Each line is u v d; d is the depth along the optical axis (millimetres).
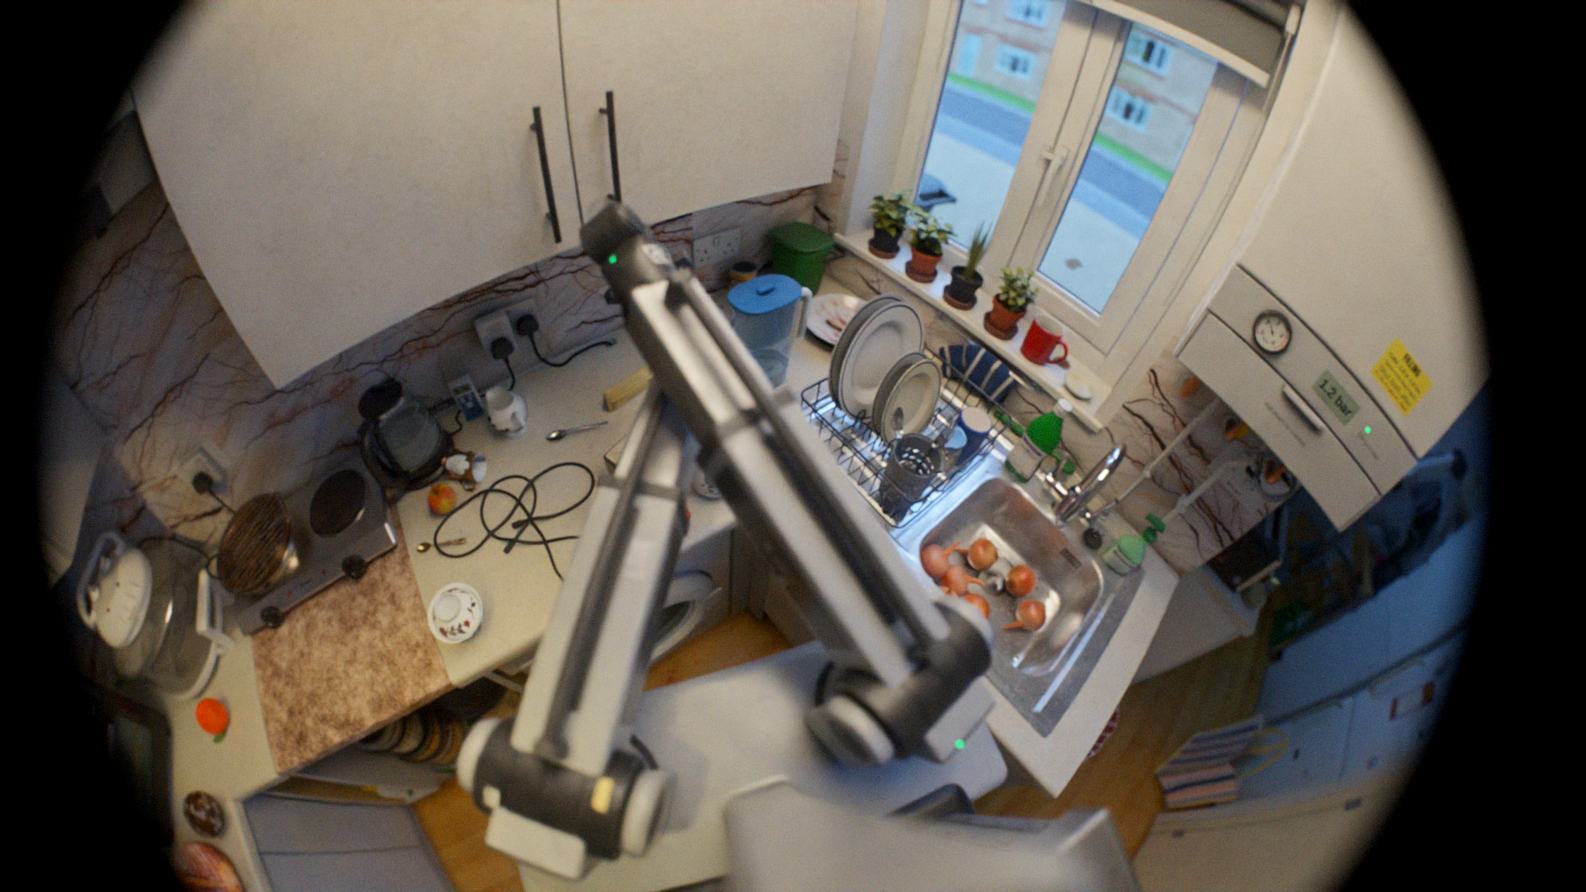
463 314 859
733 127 629
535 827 268
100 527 325
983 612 870
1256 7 247
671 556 450
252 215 277
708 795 429
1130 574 827
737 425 396
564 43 399
